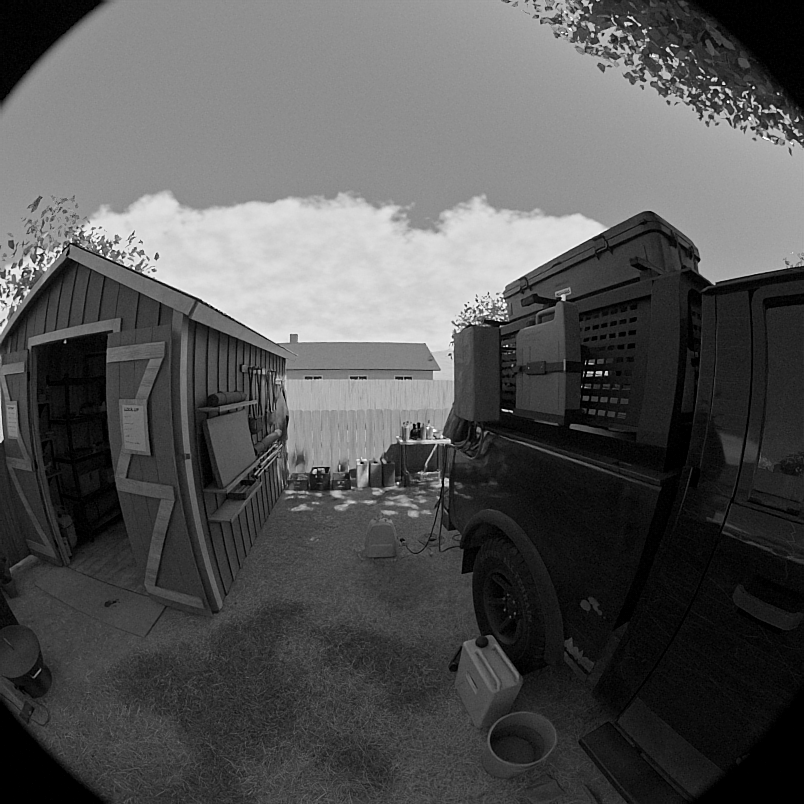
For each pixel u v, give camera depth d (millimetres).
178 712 621
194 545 1485
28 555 964
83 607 952
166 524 1352
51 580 957
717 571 313
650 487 583
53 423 1611
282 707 892
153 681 739
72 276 1167
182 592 1399
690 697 201
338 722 857
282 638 1422
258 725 734
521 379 1230
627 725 326
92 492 1926
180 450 1449
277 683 1045
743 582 234
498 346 1483
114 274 1172
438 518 3415
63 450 1830
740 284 359
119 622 1033
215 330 1926
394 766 608
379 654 1362
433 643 1470
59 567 1157
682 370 596
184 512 1467
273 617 1609
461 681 1041
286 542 2688
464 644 1083
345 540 2858
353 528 3143
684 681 250
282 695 975
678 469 603
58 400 1786
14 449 1009
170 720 545
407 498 4078
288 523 3121
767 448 663
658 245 785
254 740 634
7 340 985
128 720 385
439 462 4807
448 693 1062
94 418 2083
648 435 665
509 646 1167
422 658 1346
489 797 379
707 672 203
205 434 1673
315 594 1944
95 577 1320
